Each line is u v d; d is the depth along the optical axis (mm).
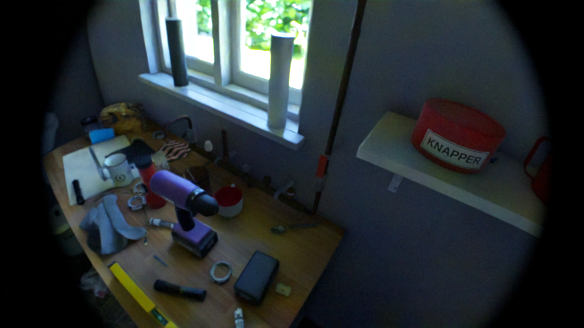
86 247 552
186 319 467
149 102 1085
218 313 489
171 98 950
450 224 527
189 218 579
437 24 368
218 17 692
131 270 533
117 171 713
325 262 630
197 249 571
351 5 431
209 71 907
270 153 763
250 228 694
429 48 394
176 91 819
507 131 378
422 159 339
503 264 486
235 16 718
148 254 578
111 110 934
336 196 690
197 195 487
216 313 489
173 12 864
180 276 545
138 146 932
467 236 514
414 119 469
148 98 1072
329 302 1019
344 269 838
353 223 703
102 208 616
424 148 340
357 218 685
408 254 640
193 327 456
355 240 733
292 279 580
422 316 728
